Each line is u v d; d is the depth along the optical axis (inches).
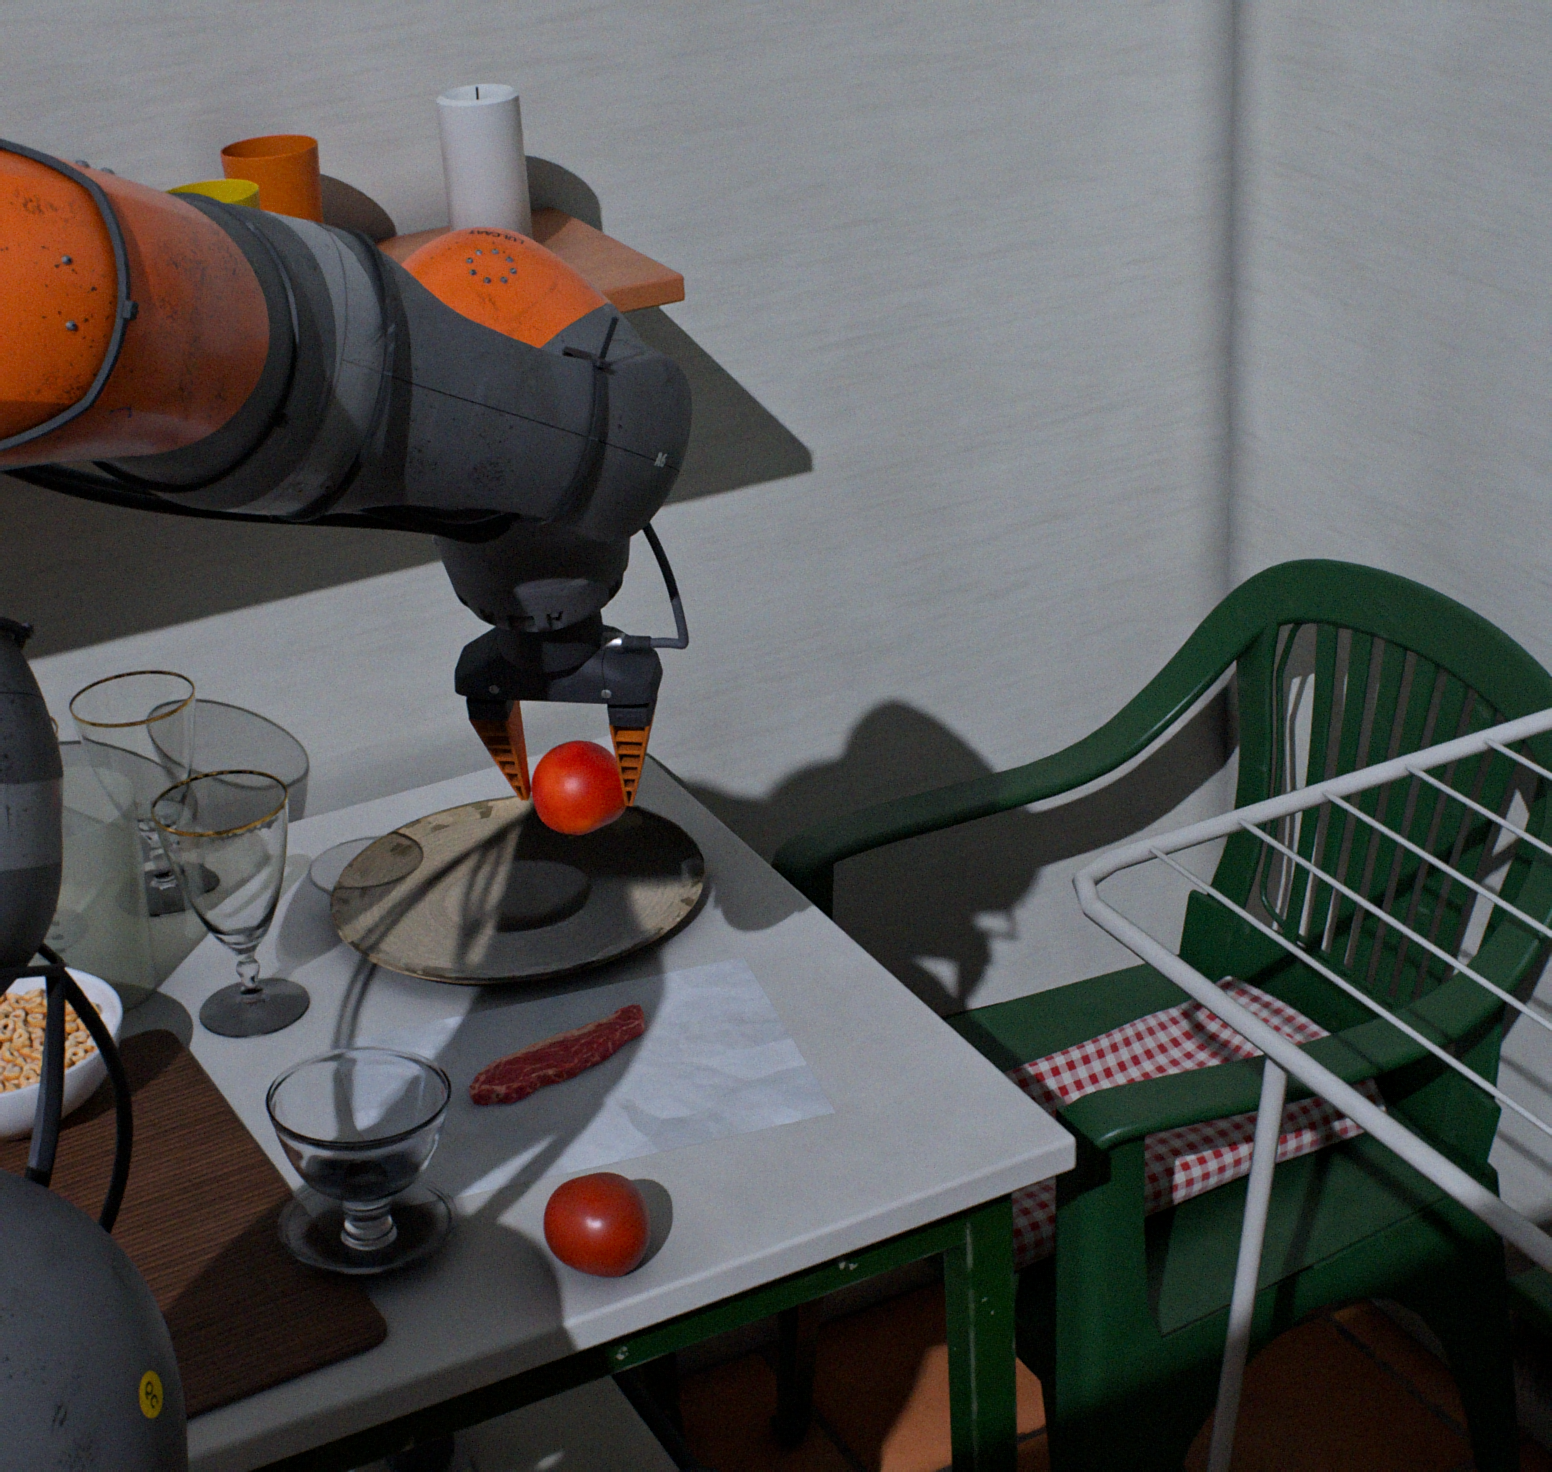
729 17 82.66
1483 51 80.51
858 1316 105.25
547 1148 67.25
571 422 49.94
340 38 77.19
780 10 83.37
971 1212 67.29
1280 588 90.35
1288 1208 83.46
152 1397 40.71
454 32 78.73
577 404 50.02
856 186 86.97
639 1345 63.80
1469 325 84.42
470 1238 64.06
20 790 40.04
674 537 88.69
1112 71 89.89
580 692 58.21
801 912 77.17
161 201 40.72
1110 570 97.79
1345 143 87.63
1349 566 87.81
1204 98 92.03
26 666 41.20
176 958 76.83
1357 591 87.54
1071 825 101.47
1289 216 91.38
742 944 75.74
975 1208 67.30
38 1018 70.19
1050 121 89.48
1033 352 92.64
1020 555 95.62
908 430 91.43
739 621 91.10
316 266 45.71
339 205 79.07
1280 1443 97.13
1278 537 96.86
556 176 81.96
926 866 98.91
